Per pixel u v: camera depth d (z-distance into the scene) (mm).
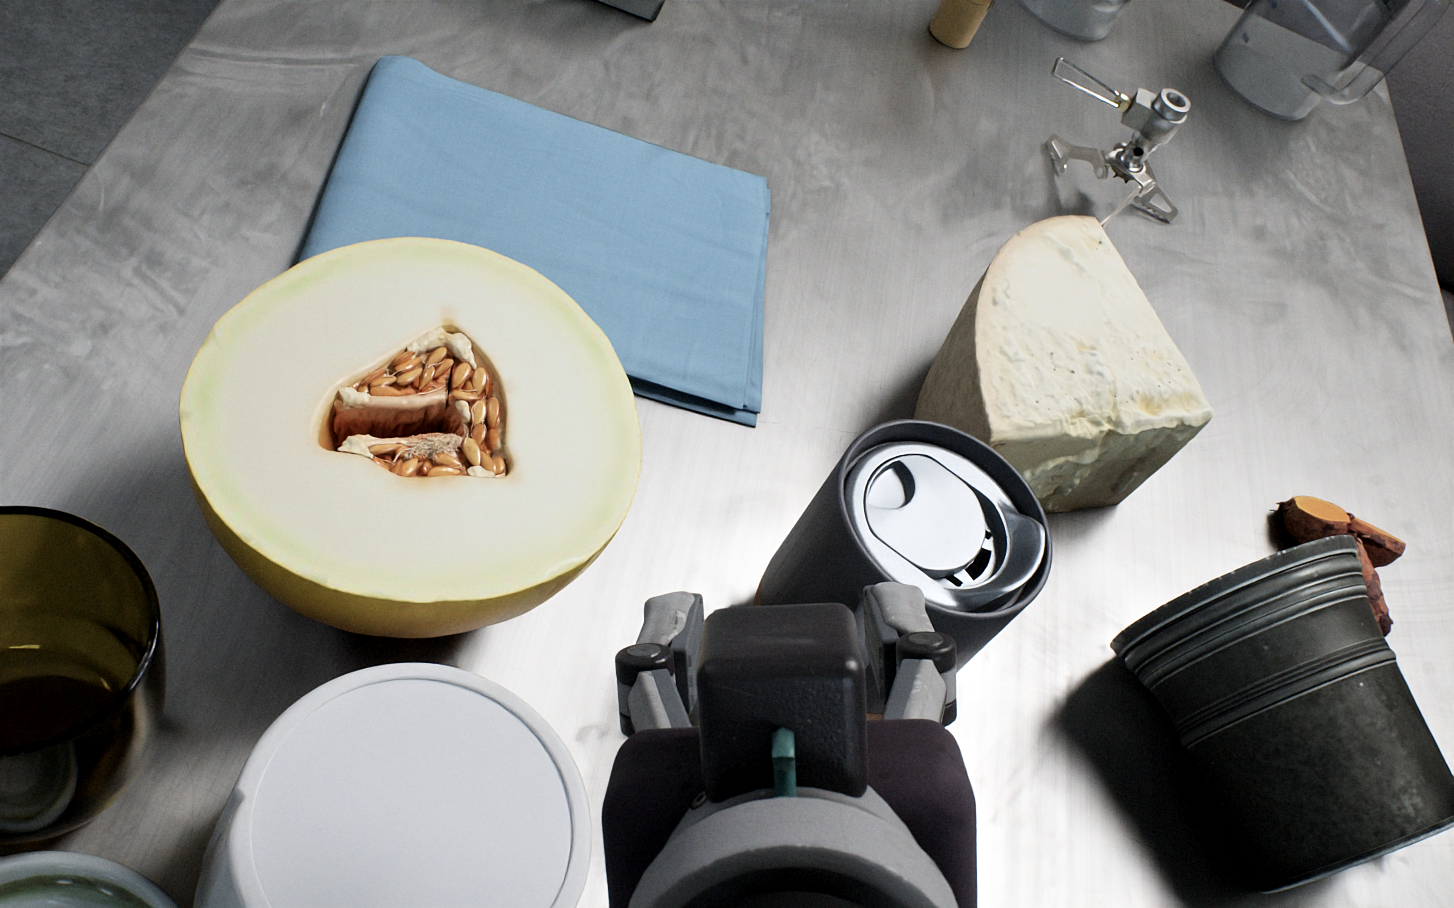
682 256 636
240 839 335
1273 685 502
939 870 171
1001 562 464
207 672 448
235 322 430
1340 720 494
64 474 471
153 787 421
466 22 692
